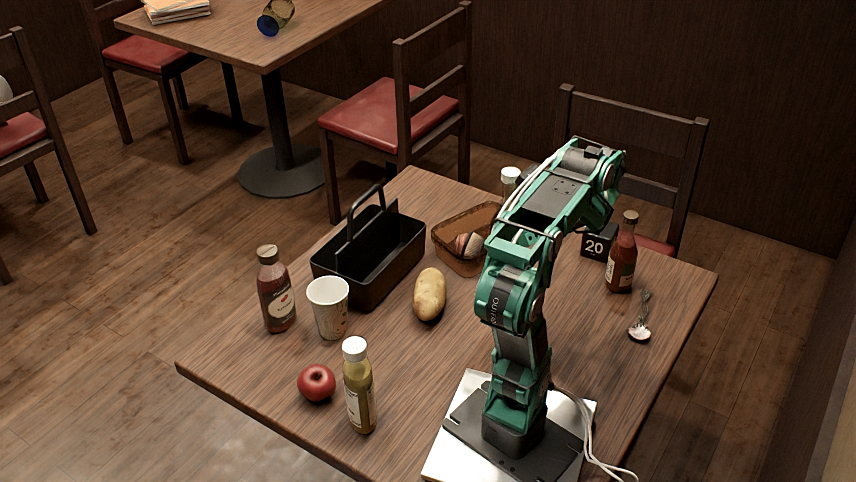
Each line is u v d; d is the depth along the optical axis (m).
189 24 2.678
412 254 1.586
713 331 2.477
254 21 2.682
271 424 1.319
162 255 2.851
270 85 2.980
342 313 1.419
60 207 3.111
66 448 2.172
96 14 3.126
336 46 3.594
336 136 2.682
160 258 2.837
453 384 1.365
